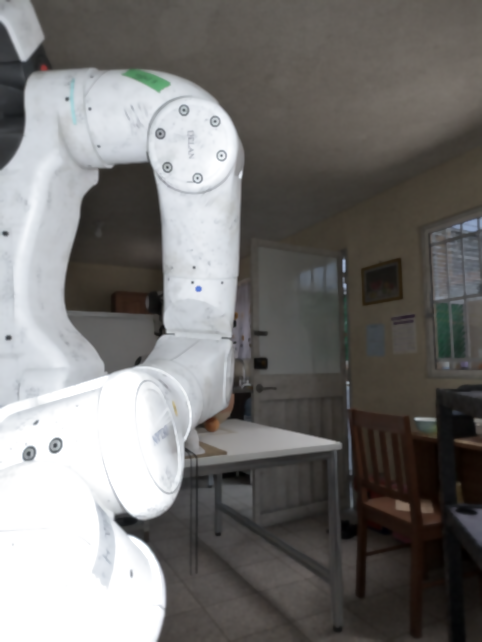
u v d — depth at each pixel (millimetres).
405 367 3125
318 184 3239
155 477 231
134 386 242
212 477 4232
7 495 189
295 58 1911
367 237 3515
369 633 1914
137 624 204
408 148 2713
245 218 3972
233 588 2306
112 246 4861
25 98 458
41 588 158
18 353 465
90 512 183
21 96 485
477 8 1654
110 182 3175
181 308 535
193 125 448
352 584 2339
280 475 3274
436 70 1998
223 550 2780
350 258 3684
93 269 5665
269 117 2361
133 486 218
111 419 221
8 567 162
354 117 2368
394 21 1712
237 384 5401
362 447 2226
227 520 3317
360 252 3580
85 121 458
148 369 366
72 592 170
